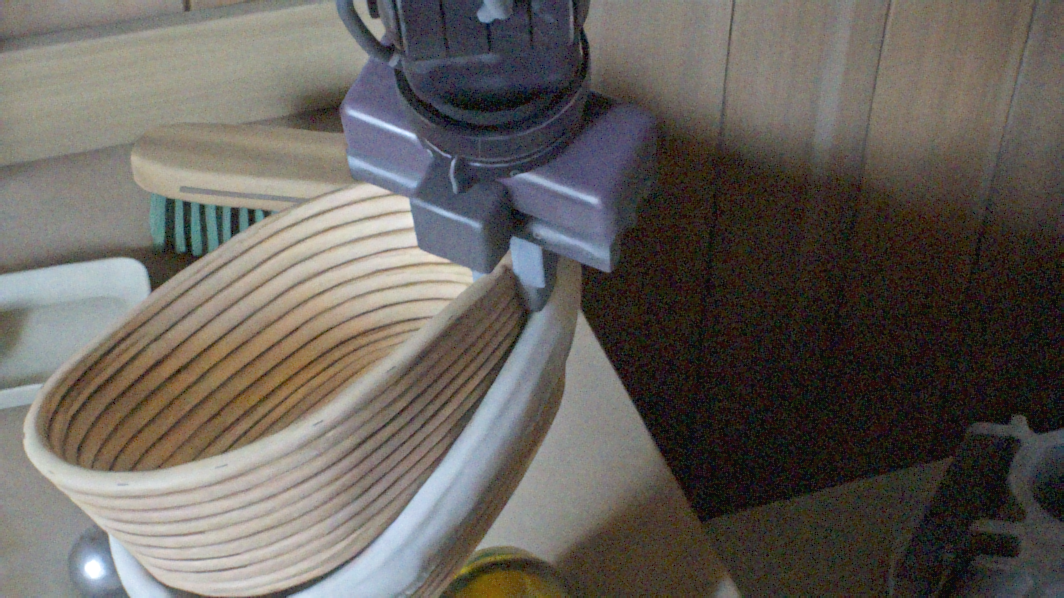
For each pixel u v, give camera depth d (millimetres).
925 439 1859
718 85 1451
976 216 1662
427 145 628
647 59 1409
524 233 664
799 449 1798
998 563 1205
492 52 573
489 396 731
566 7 547
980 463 1322
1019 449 1300
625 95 1424
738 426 1742
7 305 1129
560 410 1071
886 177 1588
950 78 1536
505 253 742
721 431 1738
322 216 829
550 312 752
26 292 1132
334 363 834
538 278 718
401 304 841
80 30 1217
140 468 750
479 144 604
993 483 1333
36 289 1134
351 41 1276
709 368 1672
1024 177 1650
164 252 1179
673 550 988
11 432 1052
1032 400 1878
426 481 723
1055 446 1292
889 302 1699
